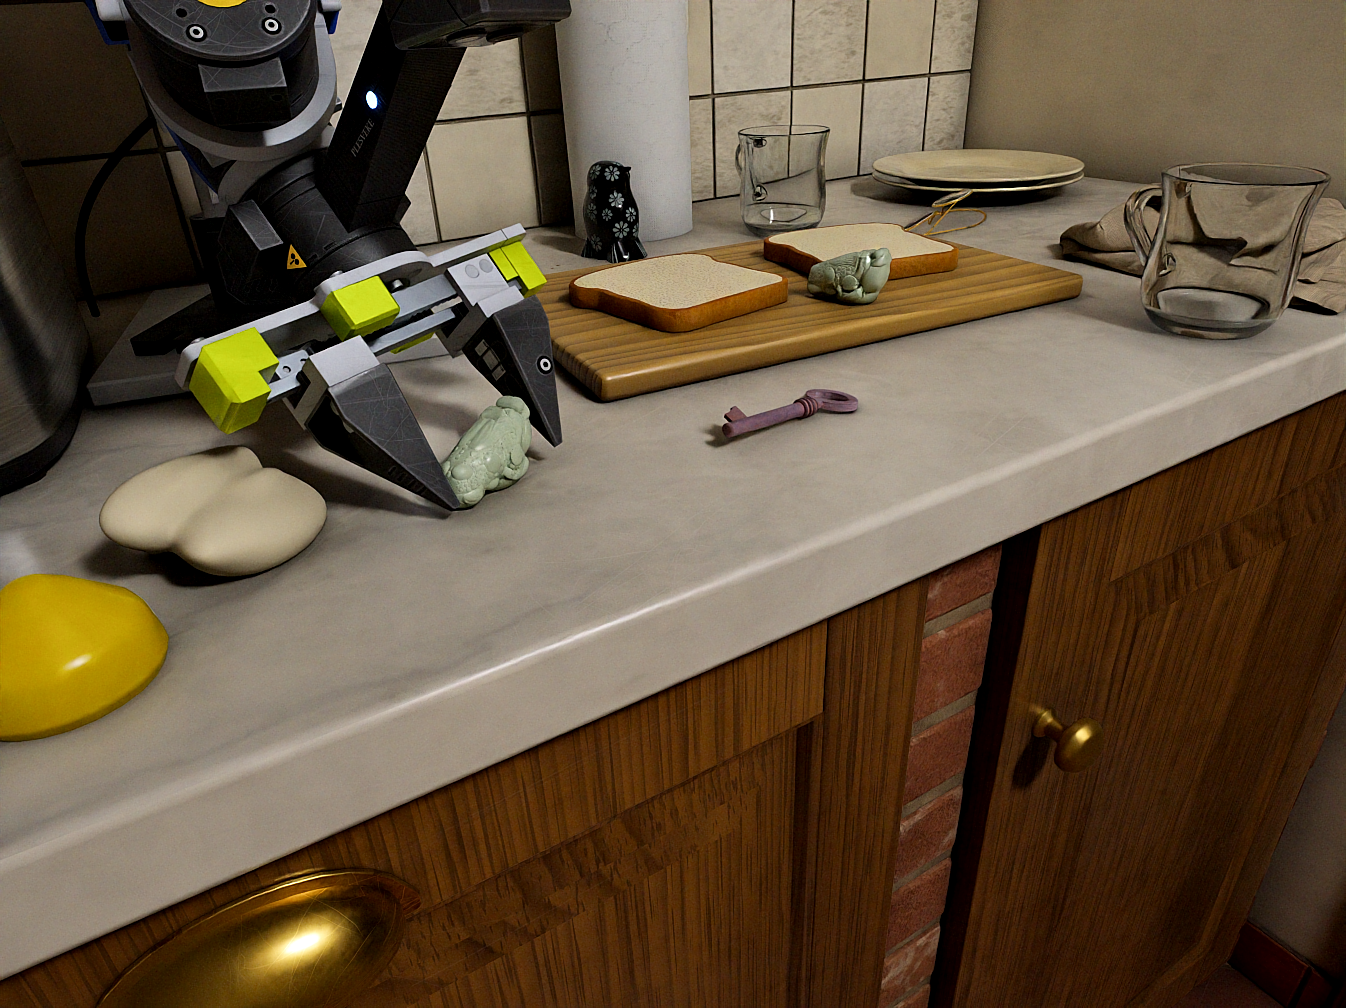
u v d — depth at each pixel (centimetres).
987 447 38.4
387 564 32.1
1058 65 96.2
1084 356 47.6
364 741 25.2
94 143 64.8
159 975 25.9
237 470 33.1
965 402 42.8
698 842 38.7
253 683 26.5
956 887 57.5
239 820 24.1
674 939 40.6
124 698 25.7
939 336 51.6
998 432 39.7
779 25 90.0
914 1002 62.3
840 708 39.9
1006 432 39.6
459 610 29.3
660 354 46.3
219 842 24.0
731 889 41.4
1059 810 59.8
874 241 61.2
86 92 63.4
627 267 57.8
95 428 45.1
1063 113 97.3
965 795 54.0
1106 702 55.9
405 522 34.8
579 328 50.9
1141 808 66.4
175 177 68.2
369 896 28.9
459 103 76.9
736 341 47.6
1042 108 99.3
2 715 24.1
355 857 28.8
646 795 35.3
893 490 35.3
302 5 27.7
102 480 39.5
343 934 27.6
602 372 44.3
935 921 59.5
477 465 34.9
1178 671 59.5
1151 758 63.3
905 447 38.7
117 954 25.6
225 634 28.8
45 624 24.7
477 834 31.2
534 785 31.8
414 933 32.6
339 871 28.5
